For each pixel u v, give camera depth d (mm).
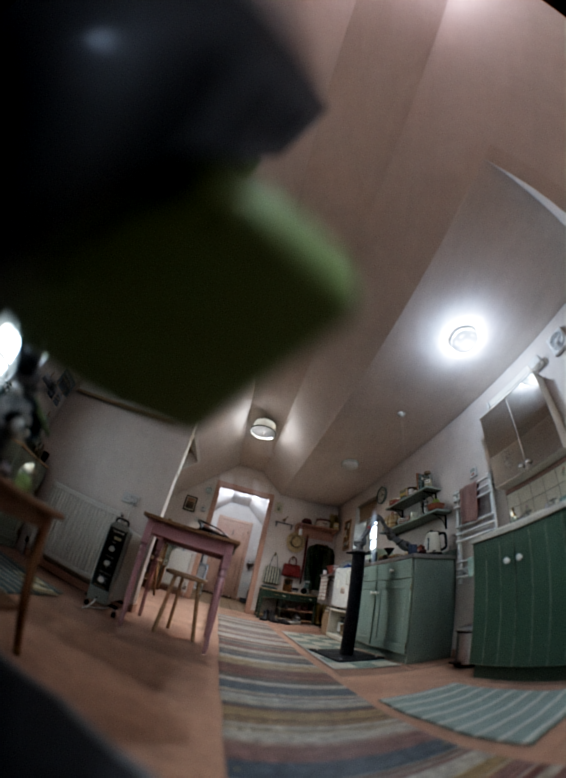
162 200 133
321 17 498
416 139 1049
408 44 571
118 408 2499
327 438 3151
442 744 263
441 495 2331
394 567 1959
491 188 948
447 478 2326
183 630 1557
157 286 179
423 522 2394
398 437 2885
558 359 1300
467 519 1738
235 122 114
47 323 228
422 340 1878
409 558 1848
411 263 1526
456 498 2022
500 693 451
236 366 231
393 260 1617
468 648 1028
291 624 3175
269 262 154
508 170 773
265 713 568
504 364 1821
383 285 1768
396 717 517
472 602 1412
